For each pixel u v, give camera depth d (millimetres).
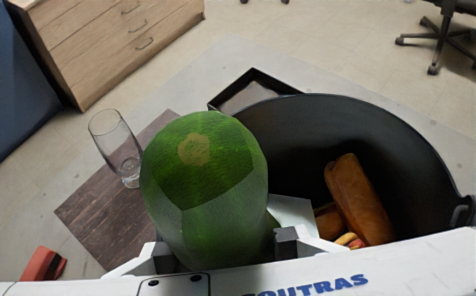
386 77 2077
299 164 578
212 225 98
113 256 637
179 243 111
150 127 817
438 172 413
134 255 633
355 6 2564
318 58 2252
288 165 579
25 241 680
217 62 926
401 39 2201
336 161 527
